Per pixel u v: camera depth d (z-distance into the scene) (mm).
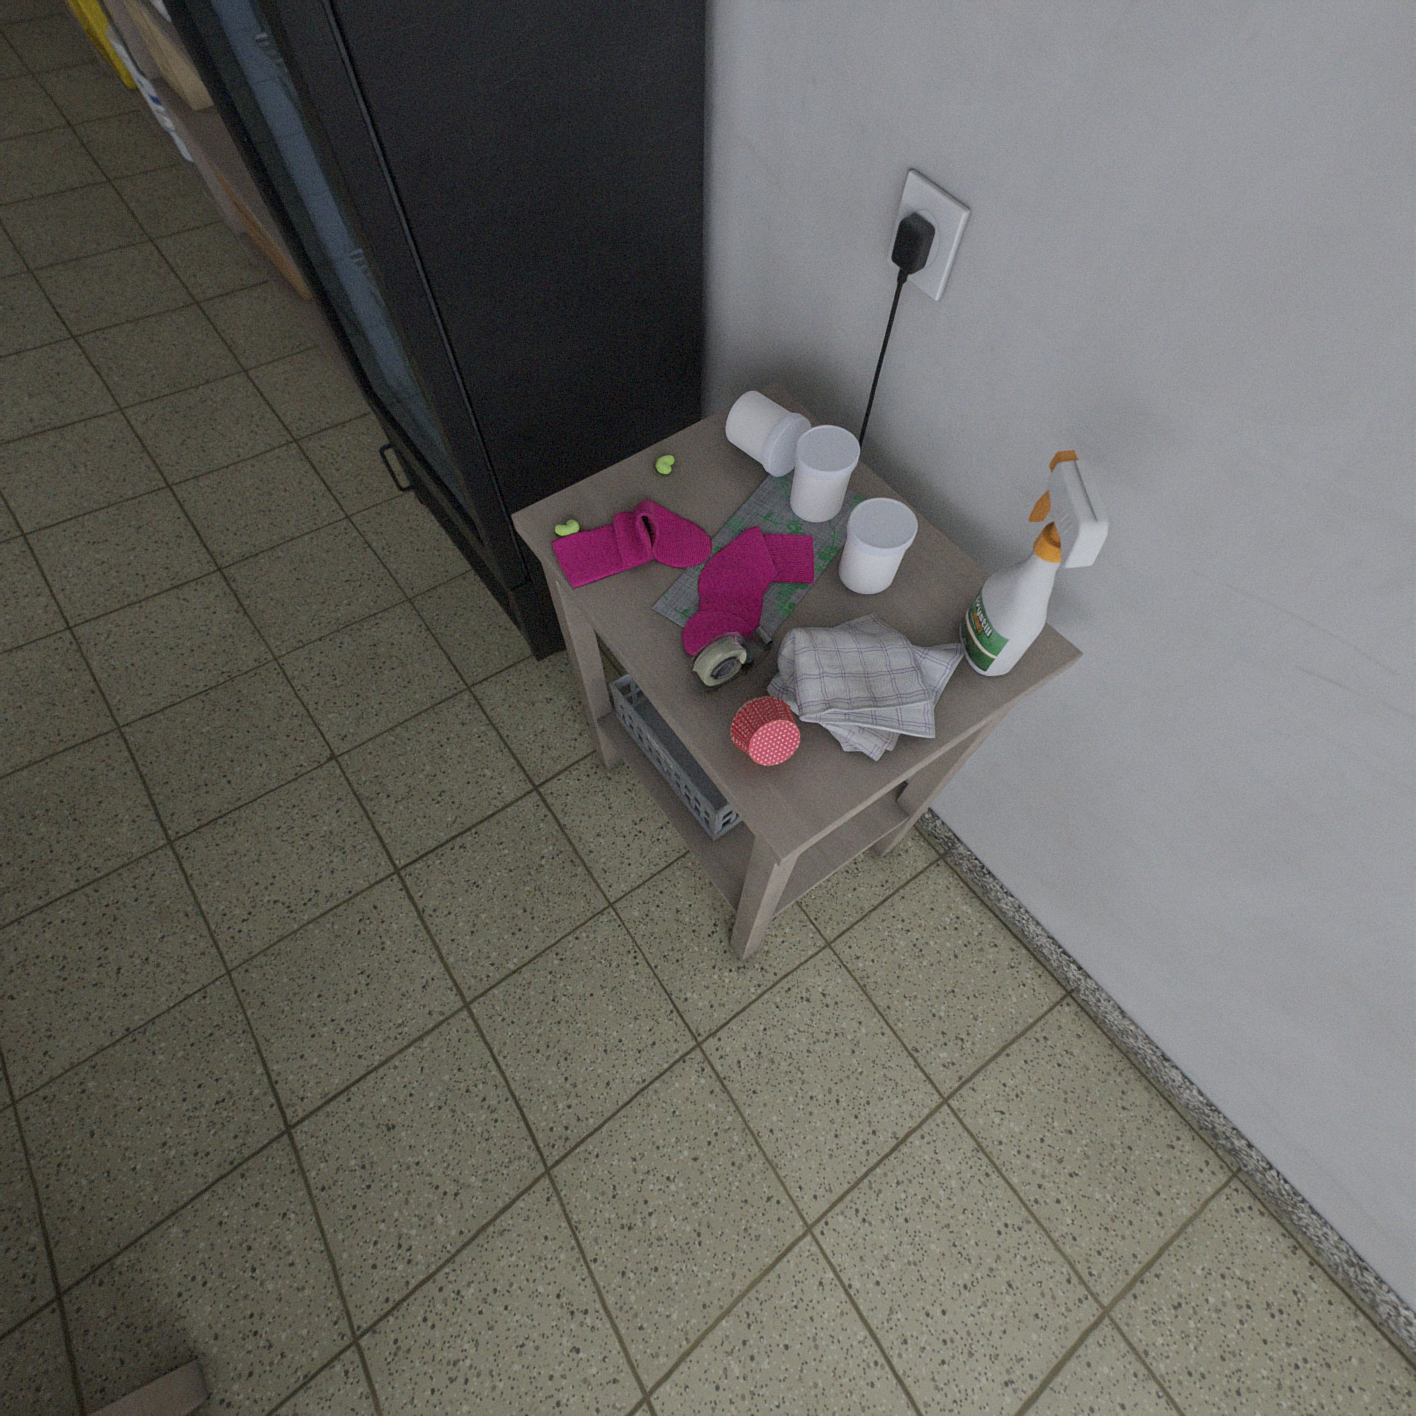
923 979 1374
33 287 2210
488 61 810
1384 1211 1066
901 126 787
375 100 779
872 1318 1165
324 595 1766
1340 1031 946
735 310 1153
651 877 1455
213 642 1702
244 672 1667
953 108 736
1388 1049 907
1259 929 953
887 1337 1156
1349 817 780
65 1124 1282
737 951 1355
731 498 935
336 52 743
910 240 796
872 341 950
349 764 1566
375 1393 1131
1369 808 760
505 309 995
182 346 2130
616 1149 1251
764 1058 1311
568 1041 1322
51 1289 1192
